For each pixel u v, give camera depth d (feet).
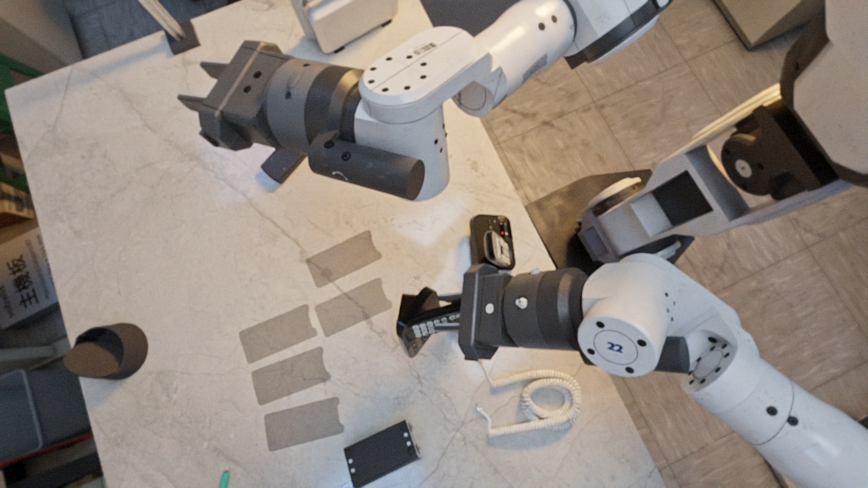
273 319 2.370
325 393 2.289
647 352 1.041
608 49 1.322
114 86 2.677
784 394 1.040
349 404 2.277
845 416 1.037
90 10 5.791
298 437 2.243
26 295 4.789
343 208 2.500
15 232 5.160
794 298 4.918
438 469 2.208
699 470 4.555
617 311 1.067
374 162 1.019
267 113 1.150
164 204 2.515
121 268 2.439
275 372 2.312
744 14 5.318
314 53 2.712
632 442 2.226
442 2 4.109
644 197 2.713
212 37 2.742
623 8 1.255
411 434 2.114
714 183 2.220
